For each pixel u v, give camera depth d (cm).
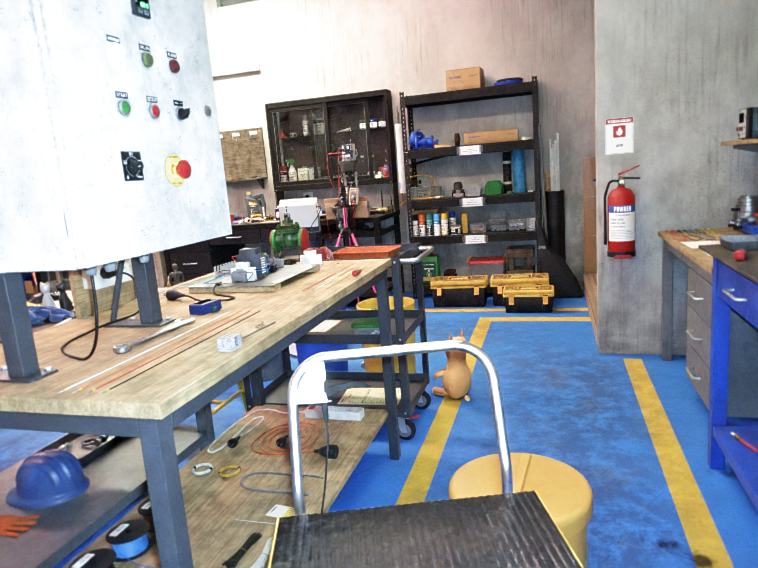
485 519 96.3
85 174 102.6
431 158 549.9
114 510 193.8
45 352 135.4
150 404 97.9
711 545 180.9
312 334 265.8
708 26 312.5
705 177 327.0
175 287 208.6
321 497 184.6
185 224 130.1
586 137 518.2
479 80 507.6
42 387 110.4
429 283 564.9
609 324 357.3
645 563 175.4
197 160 135.0
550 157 526.8
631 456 237.6
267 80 590.5
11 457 283.1
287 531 97.4
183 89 130.5
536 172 534.7
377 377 310.2
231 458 215.7
